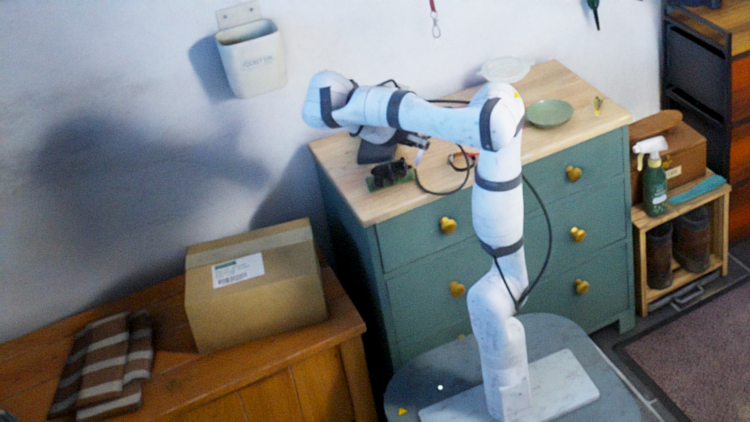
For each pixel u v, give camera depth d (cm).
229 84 206.3
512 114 157.6
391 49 225.0
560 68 244.4
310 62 214.8
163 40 195.2
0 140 185.1
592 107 225.9
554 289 230.8
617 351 245.6
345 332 194.0
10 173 188.3
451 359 206.8
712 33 252.8
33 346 195.6
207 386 182.9
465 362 205.8
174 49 197.1
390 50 224.9
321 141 219.4
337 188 203.7
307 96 166.0
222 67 204.1
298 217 227.7
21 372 189.2
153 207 207.0
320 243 233.8
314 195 227.9
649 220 244.4
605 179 227.0
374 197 198.3
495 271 181.5
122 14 189.0
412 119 159.9
